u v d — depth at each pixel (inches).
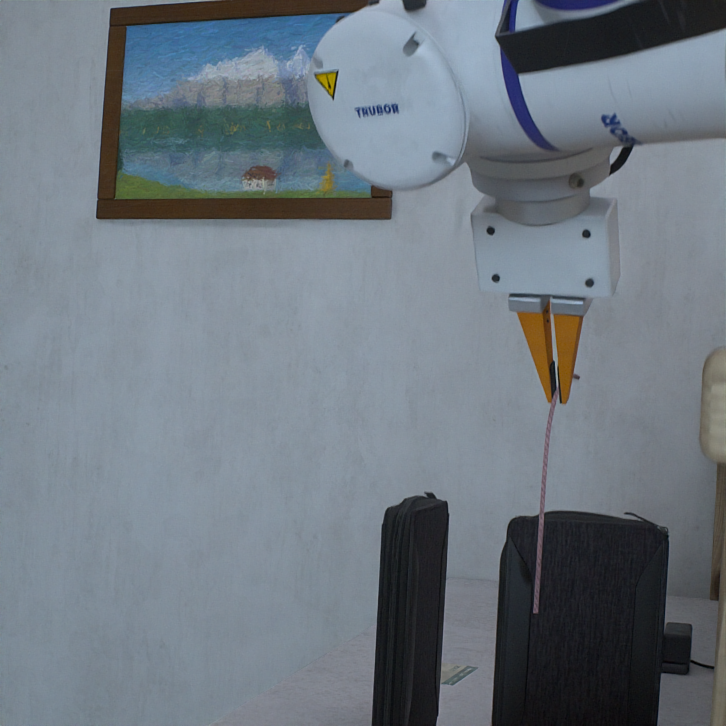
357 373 88.27
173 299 92.93
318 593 88.62
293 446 89.58
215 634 91.00
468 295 85.97
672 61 21.08
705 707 49.98
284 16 90.42
